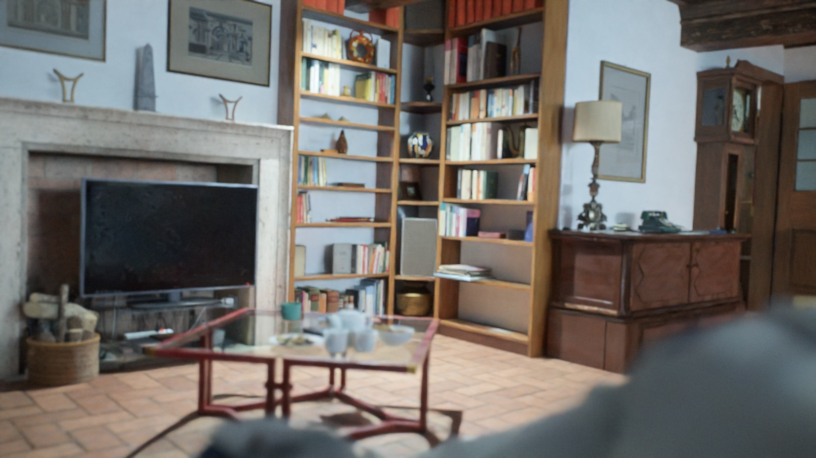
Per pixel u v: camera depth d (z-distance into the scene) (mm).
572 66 4240
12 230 3296
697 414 419
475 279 4493
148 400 3046
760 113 6410
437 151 5051
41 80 3494
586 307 4002
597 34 4391
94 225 3446
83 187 3401
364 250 4666
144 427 2700
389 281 4807
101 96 3686
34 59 3467
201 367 2854
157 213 3649
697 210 5308
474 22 4510
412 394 3296
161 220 3666
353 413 2971
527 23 4399
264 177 4160
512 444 814
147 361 3733
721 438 397
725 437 396
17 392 3091
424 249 4825
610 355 3874
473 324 4672
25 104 3290
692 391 568
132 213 3564
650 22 4791
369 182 4889
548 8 4080
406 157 5101
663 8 4892
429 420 2917
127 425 2715
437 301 4767
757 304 6432
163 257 3685
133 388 3222
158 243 3663
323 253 4667
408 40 4988
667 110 5008
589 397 1048
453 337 4667
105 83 3696
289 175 4236
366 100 4585
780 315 785
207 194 3826
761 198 6404
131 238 3569
